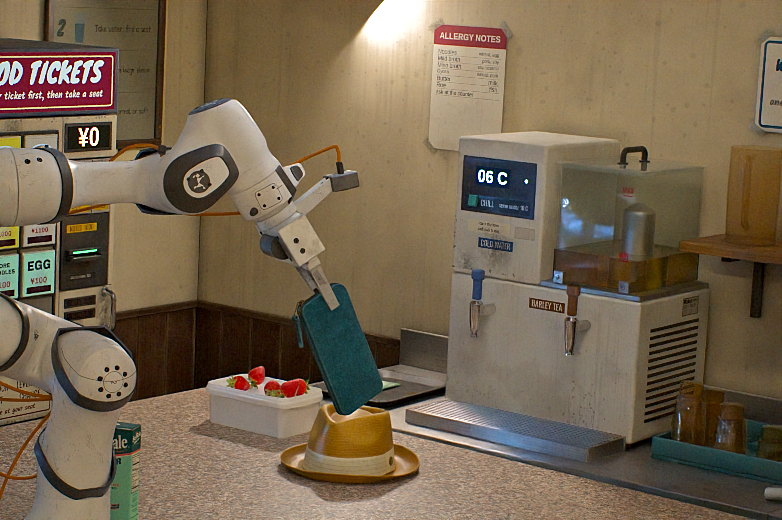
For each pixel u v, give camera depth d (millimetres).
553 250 4094
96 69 4223
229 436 3871
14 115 4053
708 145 4169
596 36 4317
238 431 3916
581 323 3969
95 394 2742
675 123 4214
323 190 2836
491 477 3653
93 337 2786
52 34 4592
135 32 4824
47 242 4160
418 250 4679
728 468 3809
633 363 3938
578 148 4121
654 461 3885
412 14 4625
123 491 3188
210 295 5118
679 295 4049
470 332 4183
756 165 4104
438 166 4619
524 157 4056
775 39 4040
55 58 4123
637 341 3930
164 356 5074
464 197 4157
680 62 4193
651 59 4236
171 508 3342
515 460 3878
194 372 5194
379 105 4712
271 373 5009
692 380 4141
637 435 3978
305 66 4845
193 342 5159
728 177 4147
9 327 2727
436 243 4643
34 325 2776
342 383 2870
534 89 4431
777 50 4039
